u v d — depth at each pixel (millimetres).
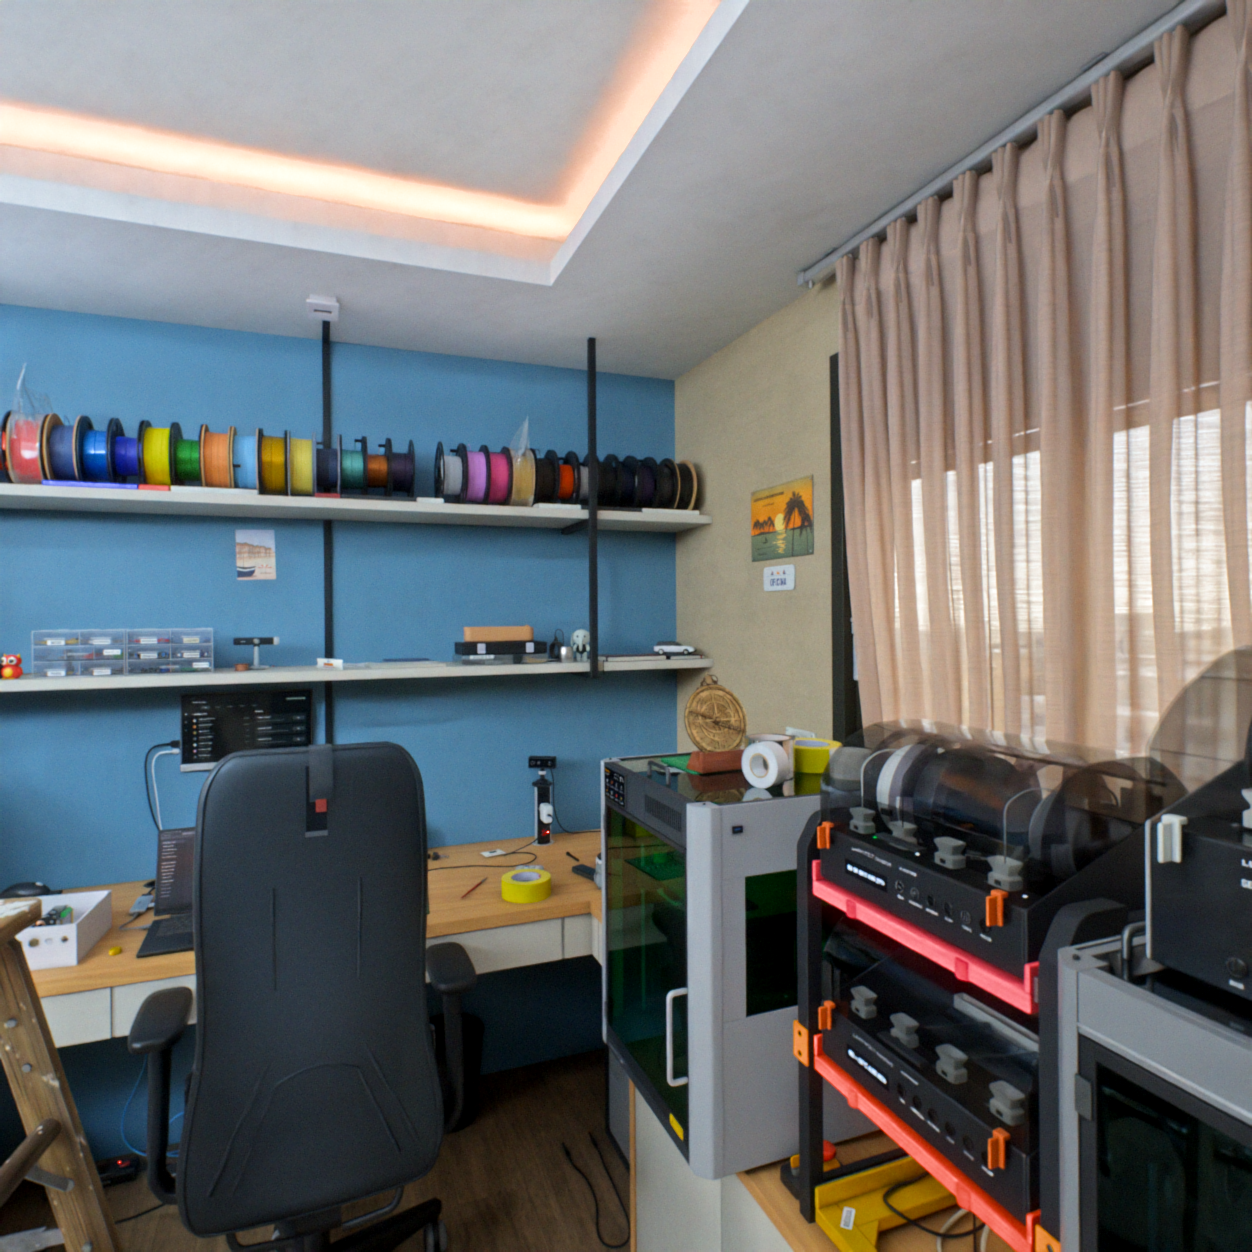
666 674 2852
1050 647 1286
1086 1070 661
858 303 1809
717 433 2564
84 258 1868
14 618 2137
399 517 2382
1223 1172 756
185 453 2089
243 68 1510
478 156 1804
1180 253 1102
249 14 1376
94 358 2207
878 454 1704
